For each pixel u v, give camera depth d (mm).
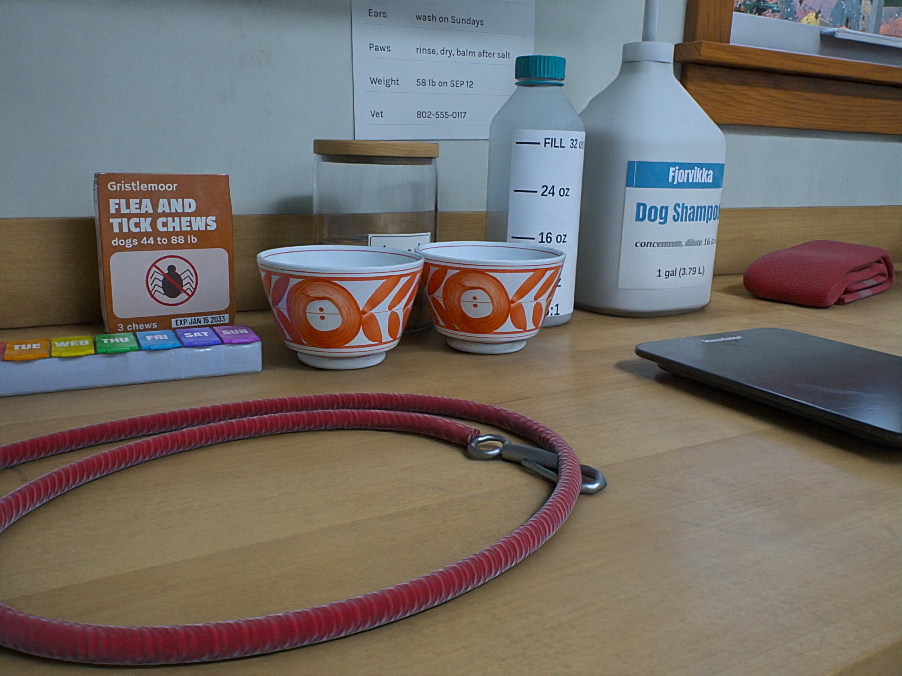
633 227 743
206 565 296
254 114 727
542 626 264
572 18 880
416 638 256
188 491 358
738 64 967
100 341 515
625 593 286
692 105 766
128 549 305
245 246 729
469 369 571
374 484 371
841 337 713
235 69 710
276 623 244
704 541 326
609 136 742
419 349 623
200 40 690
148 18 666
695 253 774
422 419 433
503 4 831
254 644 240
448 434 422
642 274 753
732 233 1057
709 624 268
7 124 631
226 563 298
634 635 261
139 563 296
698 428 462
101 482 364
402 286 541
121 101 669
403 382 534
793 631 266
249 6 705
